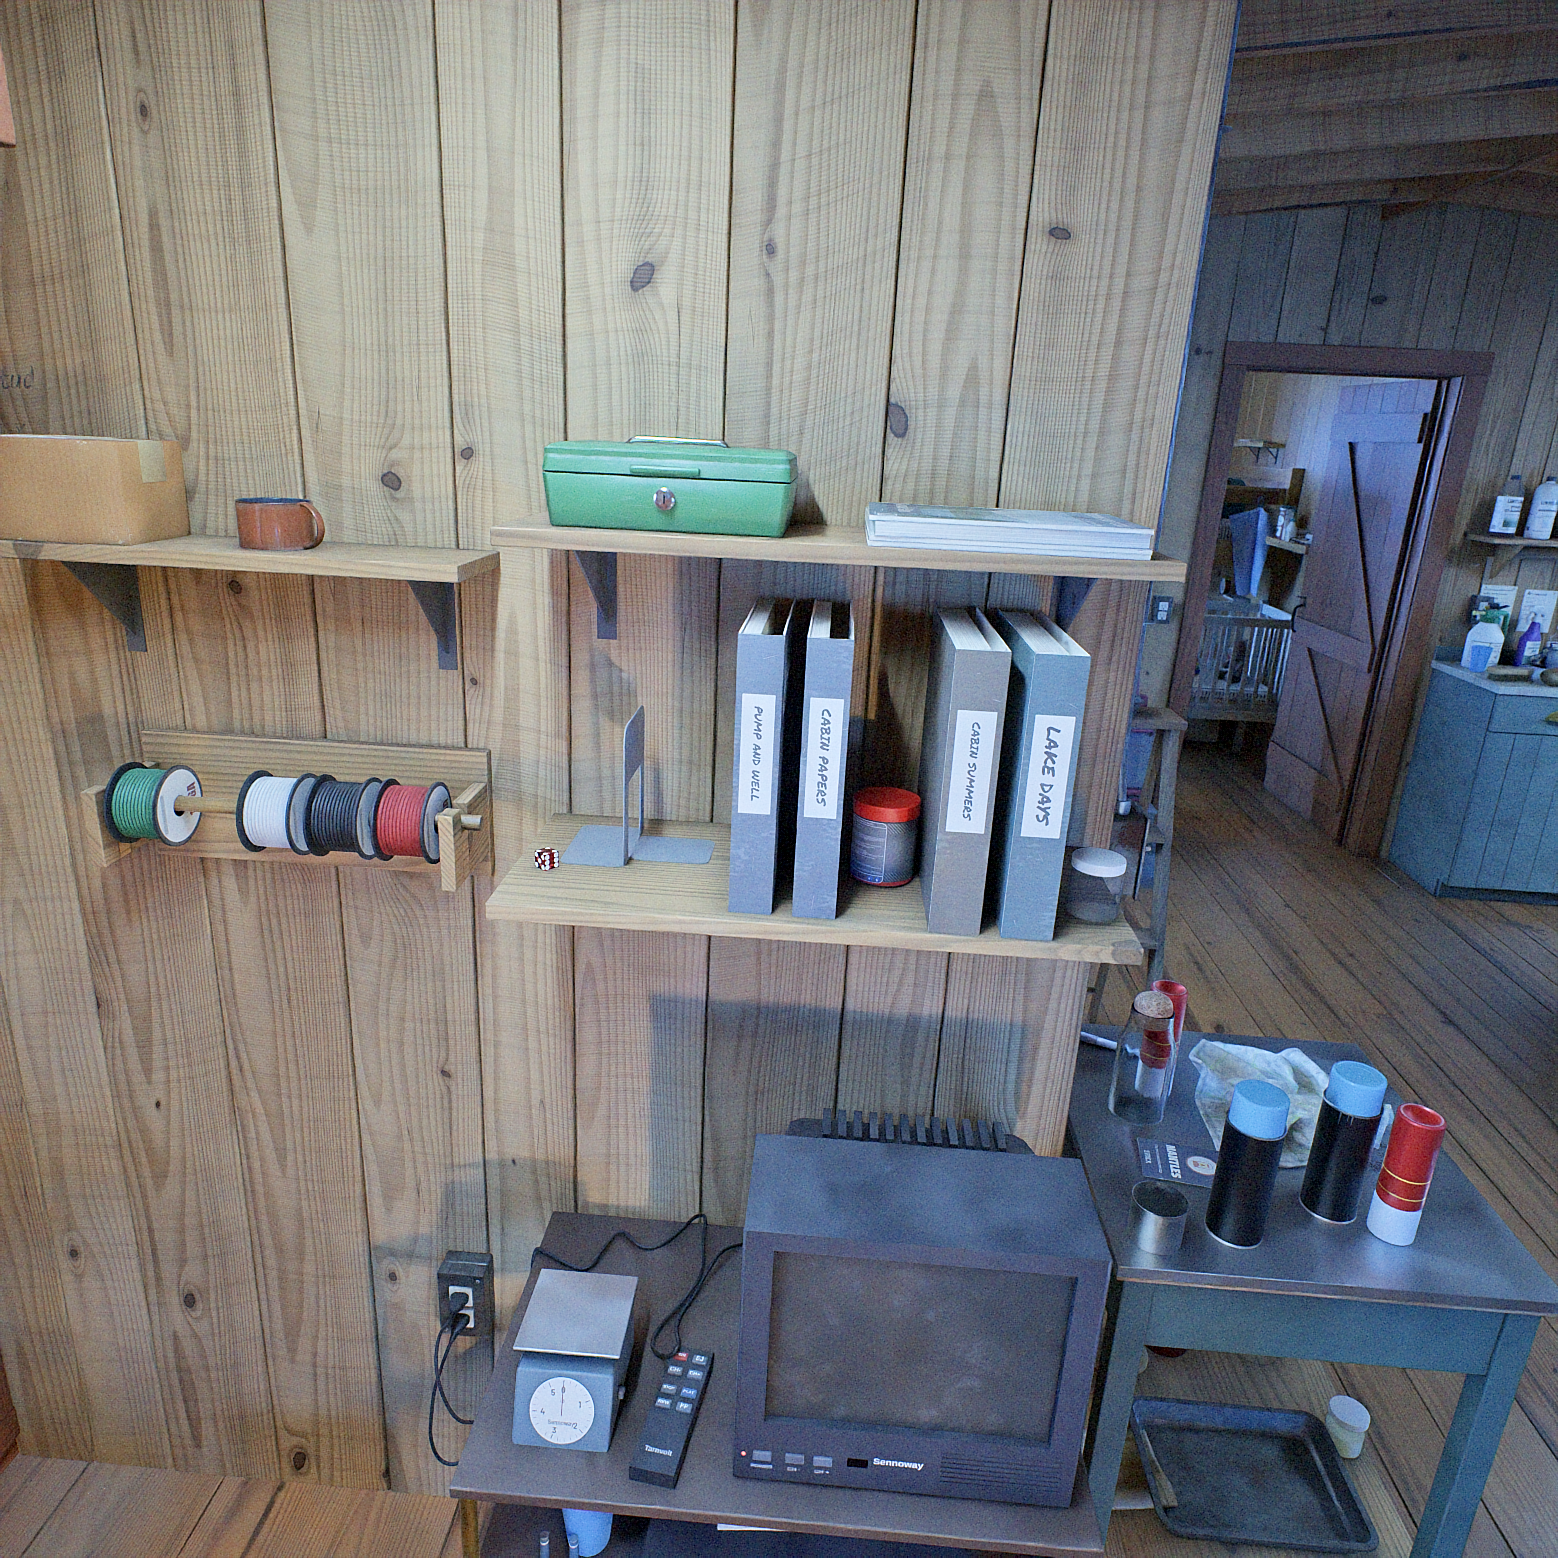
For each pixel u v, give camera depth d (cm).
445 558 120.4
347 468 128.0
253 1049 154.0
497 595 131.5
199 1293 168.5
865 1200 111.6
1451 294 411.5
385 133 116.7
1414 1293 126.2
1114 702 130.5
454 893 144.3
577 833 132.3
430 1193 159.7
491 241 119.3
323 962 148.8
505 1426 121.8
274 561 116.6
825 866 111.0
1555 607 444.0
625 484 107.1
